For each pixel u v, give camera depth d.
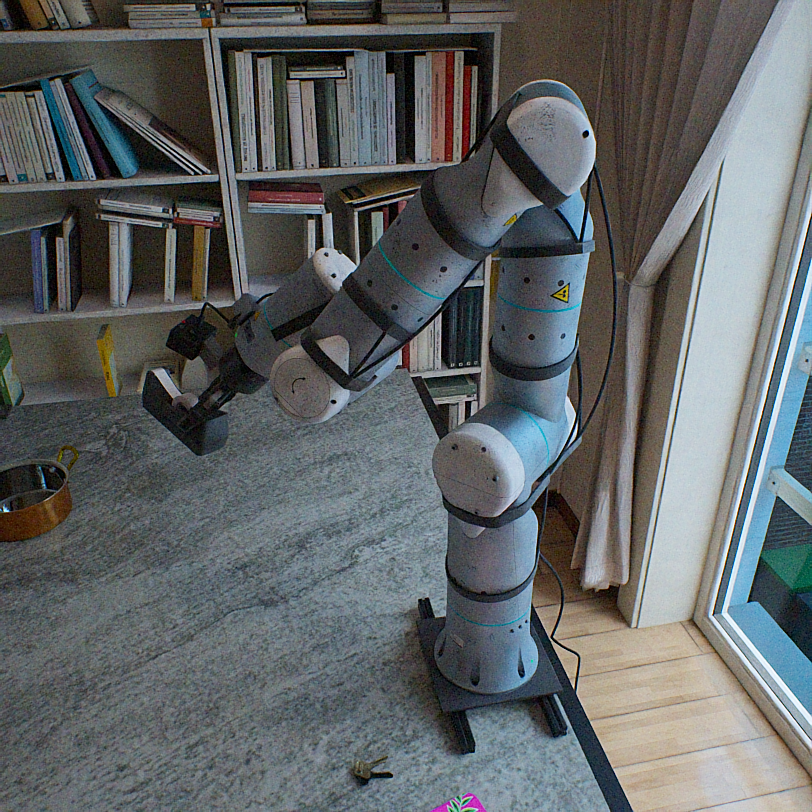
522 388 0.952
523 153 0.733
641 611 2.412
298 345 0.917
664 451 2.125
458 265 0.828
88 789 1.004
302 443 1.774
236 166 1.972
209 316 2.358
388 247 0.838
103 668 1.185
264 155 1.974
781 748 2.057
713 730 2.109
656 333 2.126
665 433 2.097
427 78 1.969
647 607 2.409
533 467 0.952
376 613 1.284
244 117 1.919
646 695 2.216
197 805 0.982
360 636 1.238
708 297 1.906
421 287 0.838
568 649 1.170
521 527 0.982
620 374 2.163
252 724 1.091
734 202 1.795
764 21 1.430
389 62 1.995
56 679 1.167
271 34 1.830
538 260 0.860
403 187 2.100
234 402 1.957
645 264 1.942
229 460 1.712
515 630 1.075
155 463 1.705
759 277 1.909
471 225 0.795
